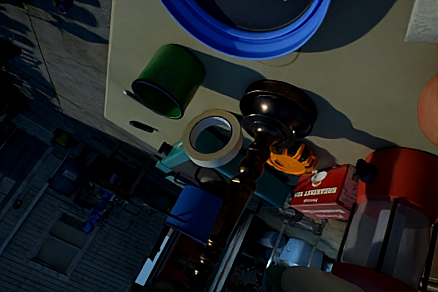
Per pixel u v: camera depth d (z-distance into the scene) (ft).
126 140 13.707
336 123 1.257
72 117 14.740
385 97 0.992
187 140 1.596
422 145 1.119
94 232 22.555
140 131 2.797
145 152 14.128
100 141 16.785
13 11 6.880
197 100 1.669
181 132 2.283
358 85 1.002
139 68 1.642
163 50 1.267
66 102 12.524
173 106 1.445
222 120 1.629
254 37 0.981
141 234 24.272
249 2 0.887
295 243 15.845
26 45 8.554
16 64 10.863
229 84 1.371
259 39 0.973
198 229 1.932
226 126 1.804
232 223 1.102
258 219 16.173
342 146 1.398
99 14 5.359
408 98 0.947
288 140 1.265
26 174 21.152
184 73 1.247
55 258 21.494
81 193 22.622
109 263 22.822
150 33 1.292
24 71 11.218
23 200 20.766
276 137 1.246
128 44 1.462
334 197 1.457
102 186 13.352
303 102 1.164
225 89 1.427
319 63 0.996
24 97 15.982
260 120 1.221
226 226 1.093
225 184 2.120
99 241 22.710
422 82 0.866
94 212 13.891
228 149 1.485
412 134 1.091
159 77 1.199
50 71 9.718
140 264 23.811
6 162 20.708
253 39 0.986
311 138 1.466
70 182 20.474
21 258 20.212
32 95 14.513
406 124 1.059
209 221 1.966
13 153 20.987
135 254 23.815
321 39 0.903
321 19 0.722
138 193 21.616
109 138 15.126
